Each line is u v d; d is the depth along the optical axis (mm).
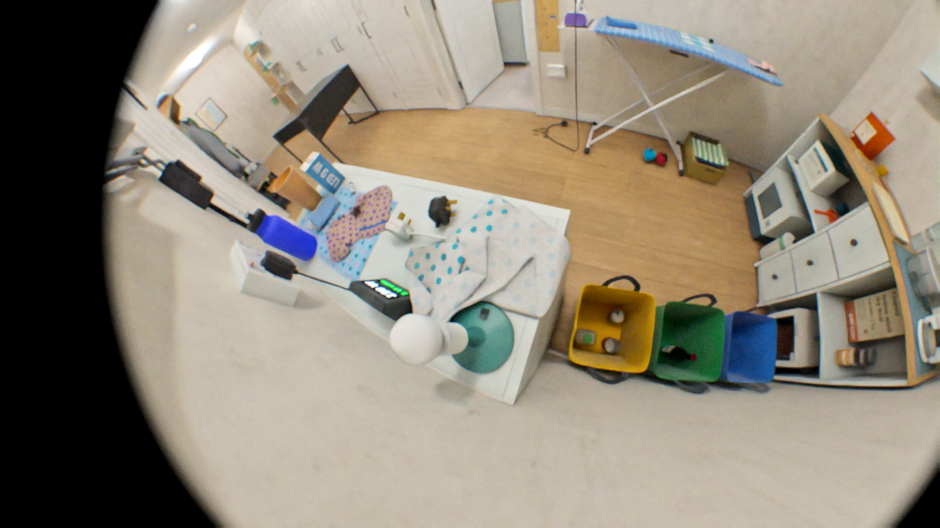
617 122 1664
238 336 61
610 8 918
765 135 1212
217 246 110
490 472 104
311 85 1788
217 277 78
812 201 737
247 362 53
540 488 98
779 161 979
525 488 95
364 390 134
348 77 1510
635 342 771
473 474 96
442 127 1823
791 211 859
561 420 239
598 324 1024
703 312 754
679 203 1346
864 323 377
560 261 352
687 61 1046
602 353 951
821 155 681
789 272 796
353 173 480
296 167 1867
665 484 107
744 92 1038
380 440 87
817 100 770
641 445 187
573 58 1283
